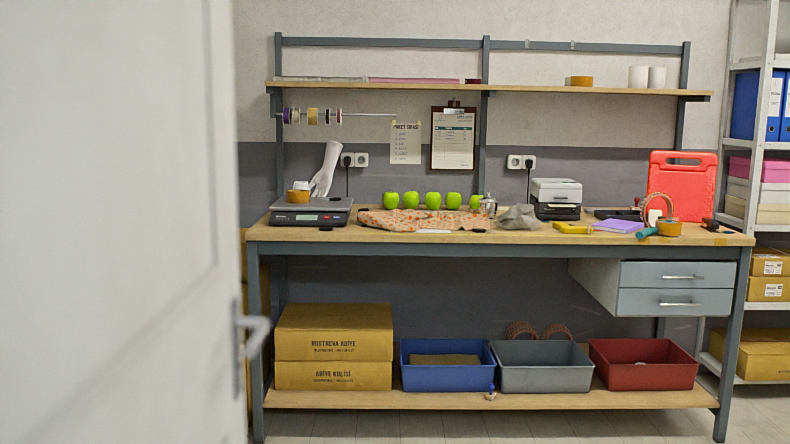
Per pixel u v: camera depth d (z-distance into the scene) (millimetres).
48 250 448
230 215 983
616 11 2962
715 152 3099
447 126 3027
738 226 2895
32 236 426
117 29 557
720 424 2586
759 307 2894
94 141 518
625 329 3270
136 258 611
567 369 2643
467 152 3053
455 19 2958
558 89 2732
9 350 399
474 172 3099
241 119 3030
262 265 3069
